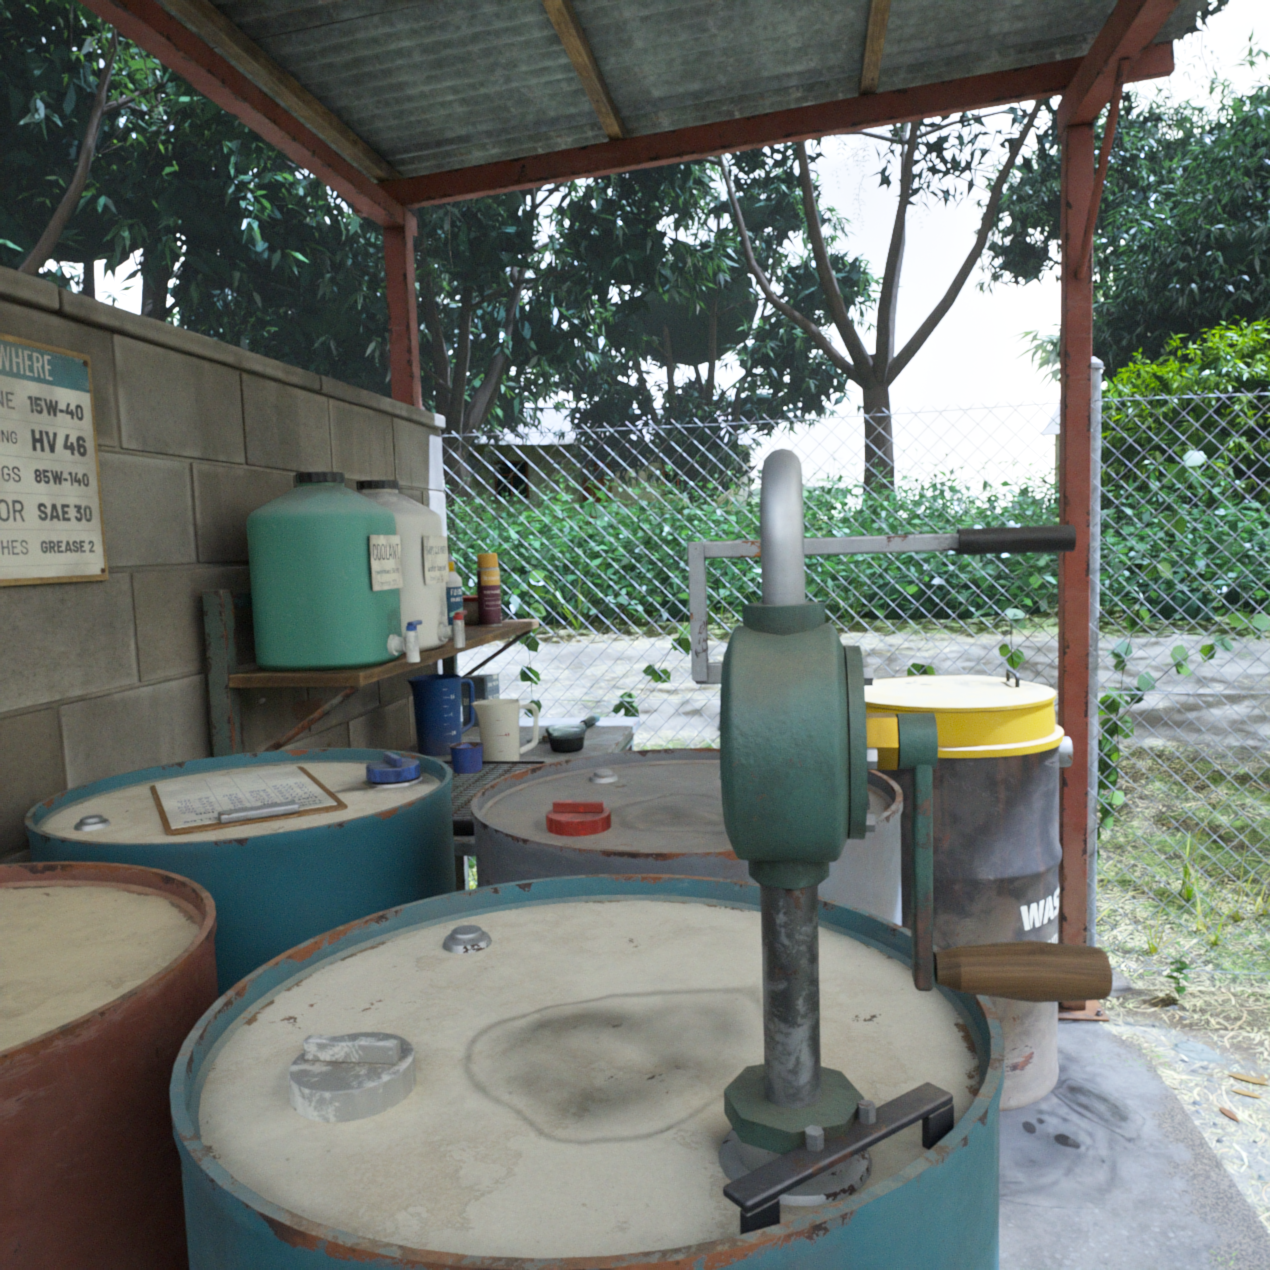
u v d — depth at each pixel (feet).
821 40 8.628
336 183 8.922
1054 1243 6.687
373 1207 1.804
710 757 5.350
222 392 6.695
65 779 5.230
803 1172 1.694
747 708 1.647
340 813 4.555
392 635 6.675
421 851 4.498
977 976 1.778
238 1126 2.075
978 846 8.013
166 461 6.102
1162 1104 8.252
